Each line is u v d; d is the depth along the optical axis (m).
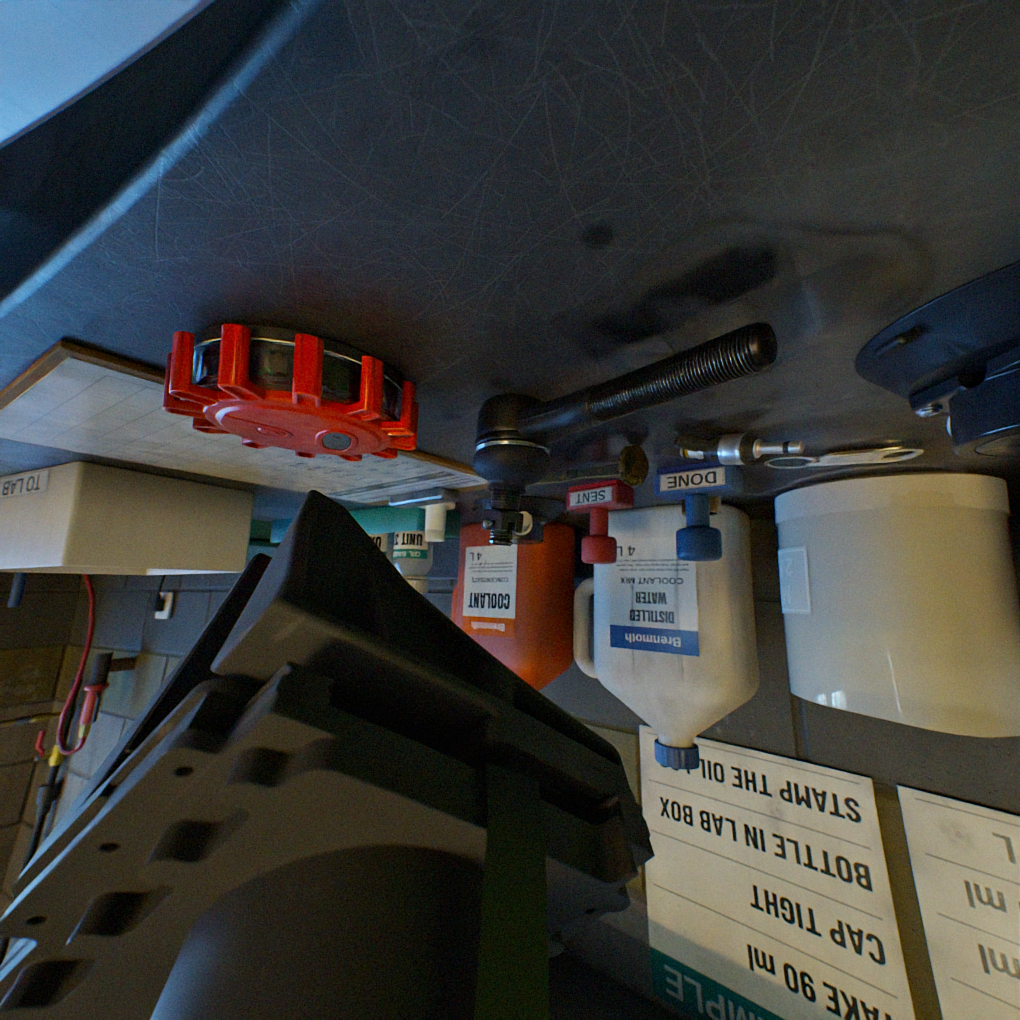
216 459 0.433
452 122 0.131
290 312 0.214
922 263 0.182
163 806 0.089
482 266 0.179
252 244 0.177
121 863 0.095
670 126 0.131
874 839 0.602
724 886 0.678
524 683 0.138
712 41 0.115
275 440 0.275
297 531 0.132
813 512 0.467
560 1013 0.692
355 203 0.156
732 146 0.137
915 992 0.583
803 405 0.297
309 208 0.160
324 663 0.102
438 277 0.186
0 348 0.269
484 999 0.079
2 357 0.279
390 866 0.091
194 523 0.539
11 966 0.106
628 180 0.145
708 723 0.566
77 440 0.398
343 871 0.089
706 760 0.703
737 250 0.171
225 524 0.563
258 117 0.134
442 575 1.002
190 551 0.535
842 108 0.129
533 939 0.087
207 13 0.133
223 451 0.408
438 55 0.118
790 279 0.185
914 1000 0.583
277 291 0.201
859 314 0.209
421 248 0.172
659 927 0.718
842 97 0.127
